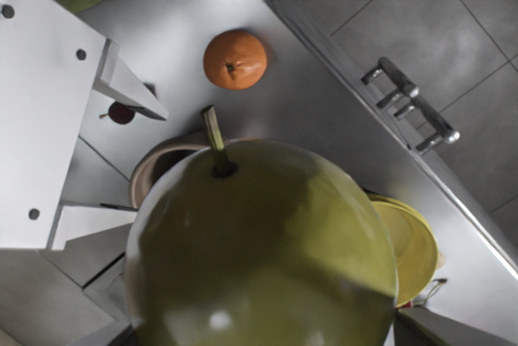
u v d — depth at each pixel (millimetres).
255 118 452
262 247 77
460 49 1225
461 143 1325
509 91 1248
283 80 433
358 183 463
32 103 208
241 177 87
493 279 485
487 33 1198
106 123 477
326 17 1242
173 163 456
